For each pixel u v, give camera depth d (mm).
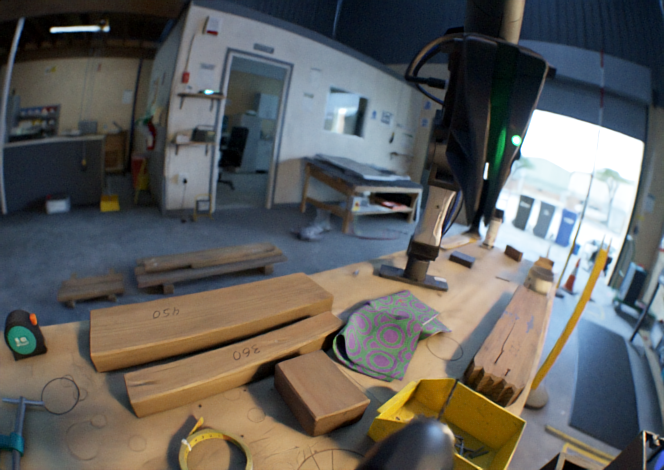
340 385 315
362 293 649
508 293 747
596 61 2490
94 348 267
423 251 682
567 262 2470
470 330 545
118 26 3253
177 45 2437
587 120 3066
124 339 306
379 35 6133
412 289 703
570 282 2653
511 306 590
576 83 3068
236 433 261
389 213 4987
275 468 227
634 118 2335
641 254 2540
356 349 442
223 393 315
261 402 317
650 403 718
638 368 1128
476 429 276
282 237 3001
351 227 3772
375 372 400
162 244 2286
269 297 502
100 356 264
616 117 2614
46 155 2188
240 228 3041
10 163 1786
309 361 349
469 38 136
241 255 2052
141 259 1745
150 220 2764
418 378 399
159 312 384
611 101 2622
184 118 2757
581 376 1223
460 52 168
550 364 1072
